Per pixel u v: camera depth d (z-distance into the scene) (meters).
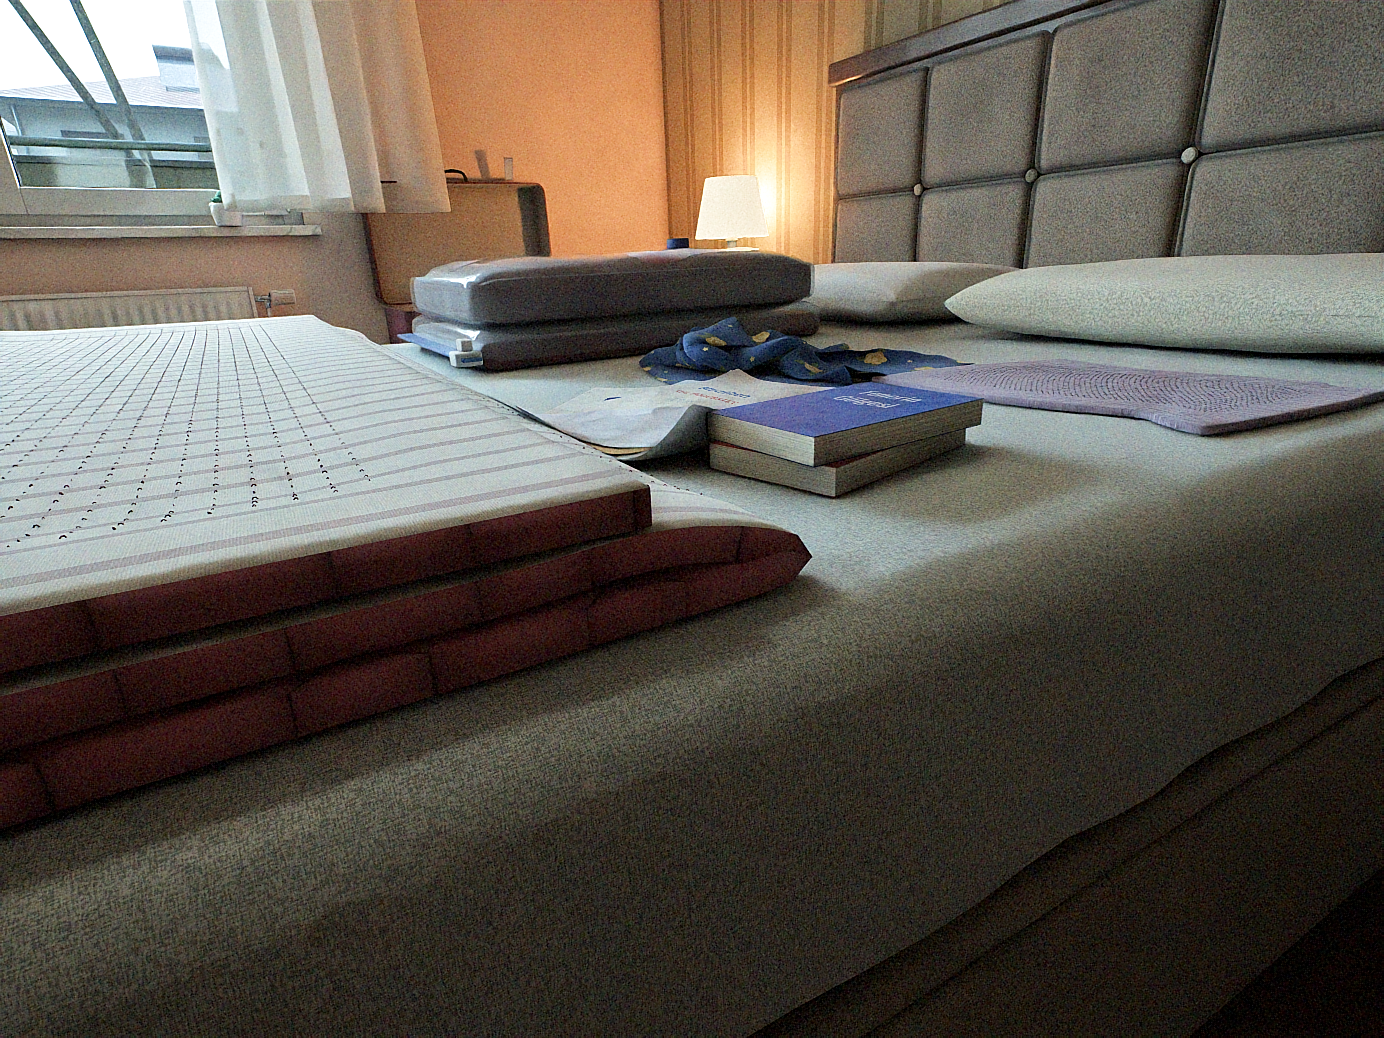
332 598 0.279
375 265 2.601
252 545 0.281
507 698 0.311
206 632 0.271
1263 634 0.557
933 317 1.555
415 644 0.307
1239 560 0.518
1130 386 0.836
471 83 2.714
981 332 1.422
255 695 0.276
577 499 0.319
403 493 0.338
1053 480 0.552
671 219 3.195
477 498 0.326
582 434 0.718
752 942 0.361
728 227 2.473
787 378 1.011
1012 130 1.688
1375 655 0.680
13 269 2.251
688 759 0.319
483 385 1.076
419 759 0.283
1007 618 0.413
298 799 0.265
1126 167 1.507
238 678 0.269
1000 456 0.617
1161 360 1.033
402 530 0.291
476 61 2.705
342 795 0.269
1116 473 0.562
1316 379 0.862
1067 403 0.757
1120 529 0.480
